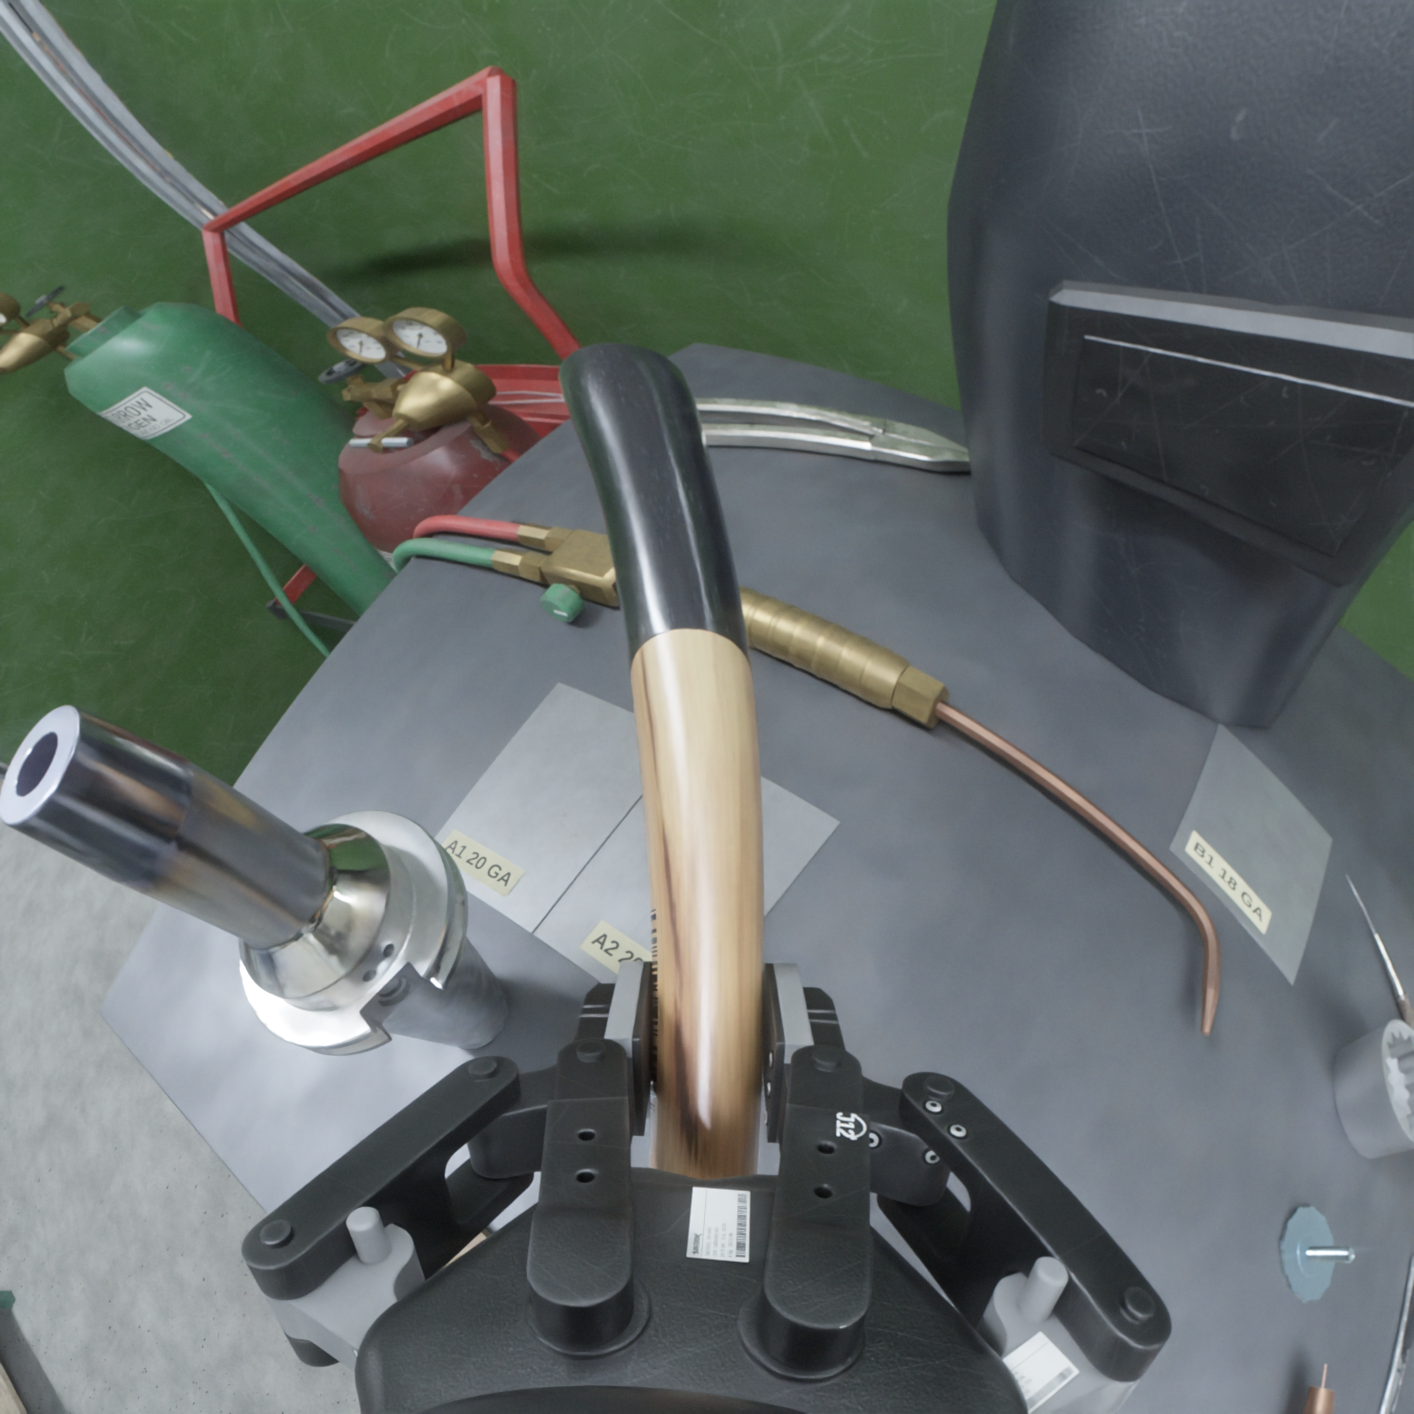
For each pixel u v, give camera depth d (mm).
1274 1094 150
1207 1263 177
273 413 378
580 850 299
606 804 291
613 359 66
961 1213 106
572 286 218
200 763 983
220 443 405
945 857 220
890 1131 104
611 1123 102
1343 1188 129
